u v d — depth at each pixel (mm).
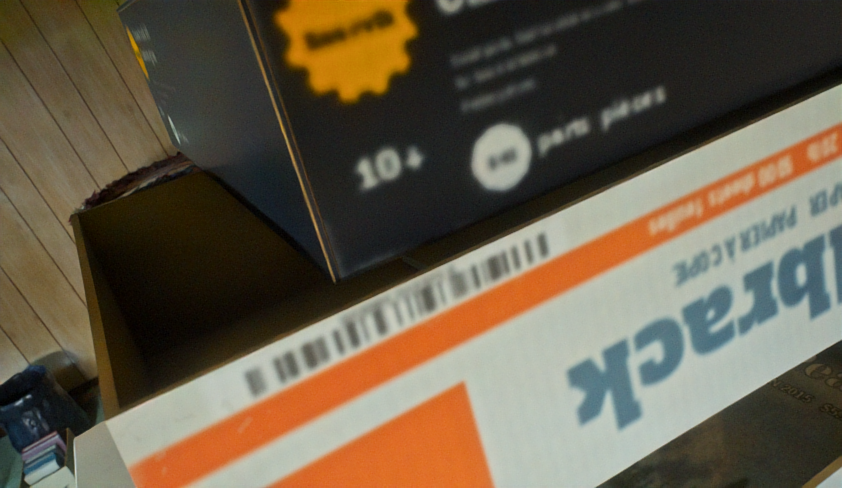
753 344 313
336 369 229
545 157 269
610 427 287
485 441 261
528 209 544
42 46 3958
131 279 490
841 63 320
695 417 307
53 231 4220
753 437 430
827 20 311
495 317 252
